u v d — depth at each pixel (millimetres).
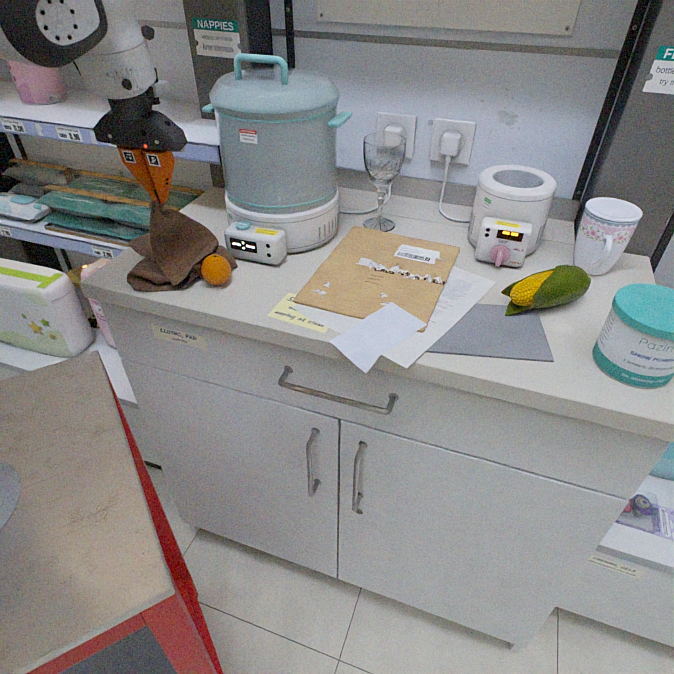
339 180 1127
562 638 1220
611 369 648
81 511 551
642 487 1097
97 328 1518
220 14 904
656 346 595
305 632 1227
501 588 997
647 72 745
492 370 664
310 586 1312
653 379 626
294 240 875
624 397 627
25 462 601
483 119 956
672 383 647
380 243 922
